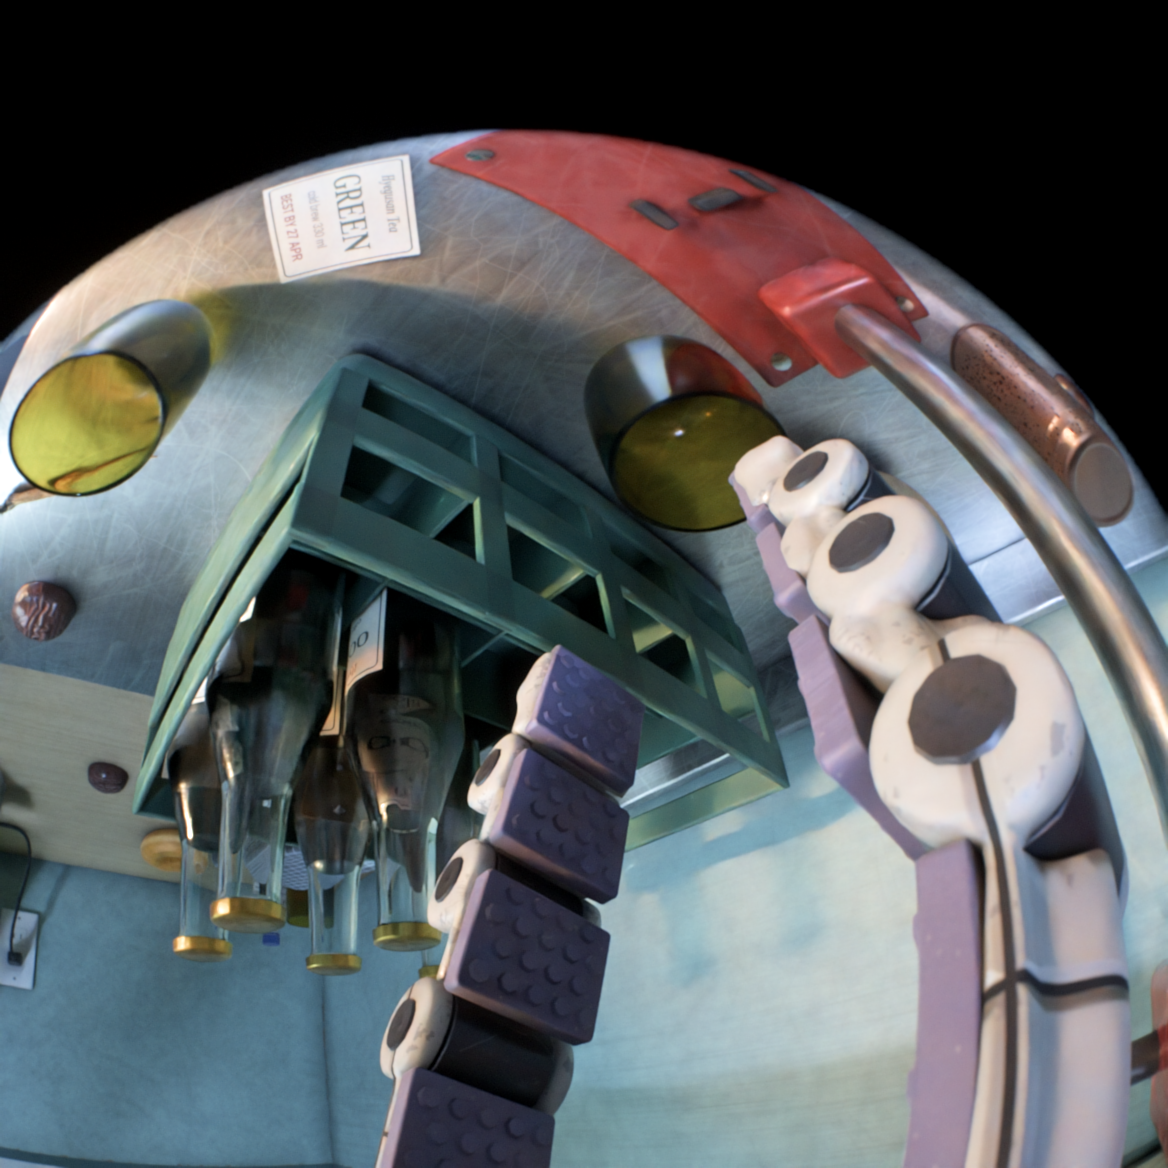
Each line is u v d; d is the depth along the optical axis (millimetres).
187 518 278
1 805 546
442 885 96
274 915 217
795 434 254
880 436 242
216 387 201
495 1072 79
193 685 207
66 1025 740
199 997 911
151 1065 817
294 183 83
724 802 370
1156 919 213
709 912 505
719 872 504
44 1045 703
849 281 118
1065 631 279
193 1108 839
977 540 305
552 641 213
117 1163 717
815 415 238
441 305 183
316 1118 972
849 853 416
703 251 140
